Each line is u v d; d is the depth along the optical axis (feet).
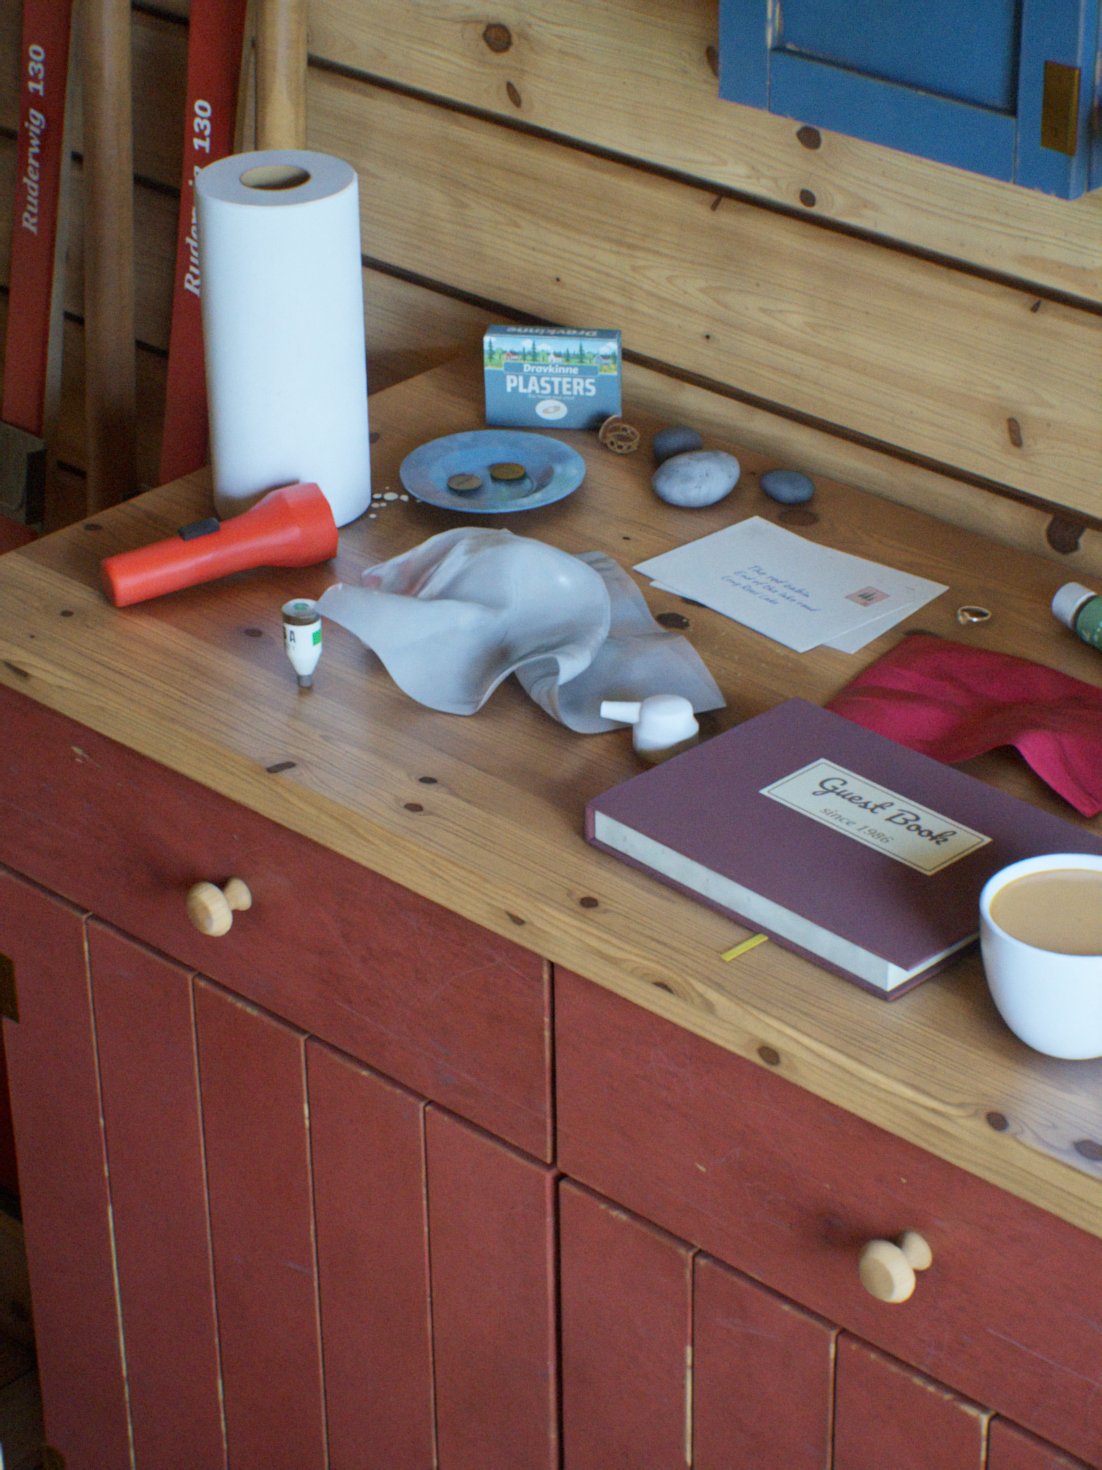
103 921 7.361
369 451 7.815
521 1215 6.695
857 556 7.342
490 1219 6.769
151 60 8.824
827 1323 6.208
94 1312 7.954
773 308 7.672
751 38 7.011
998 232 7.162
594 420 7.878
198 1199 7.472
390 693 6.875
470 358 8.239
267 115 8.141
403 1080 6.799
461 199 8.229
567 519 7.511
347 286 7.269
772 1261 6.228
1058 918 5.746
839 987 5.977
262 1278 7.412
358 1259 7.135
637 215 7.853
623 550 7.382
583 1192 6.545
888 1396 6.144
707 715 6.780
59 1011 7.581
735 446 7.807
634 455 7.776
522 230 8.126
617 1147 6.414
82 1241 7.874
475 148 8.133
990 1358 5.925
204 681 6.928
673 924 6.153
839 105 6.919
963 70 6.710
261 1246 7.369
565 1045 6.410
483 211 8.192
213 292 7.254
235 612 7.174
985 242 7.195
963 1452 6.061
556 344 7.803
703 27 7.509
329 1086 6.980
